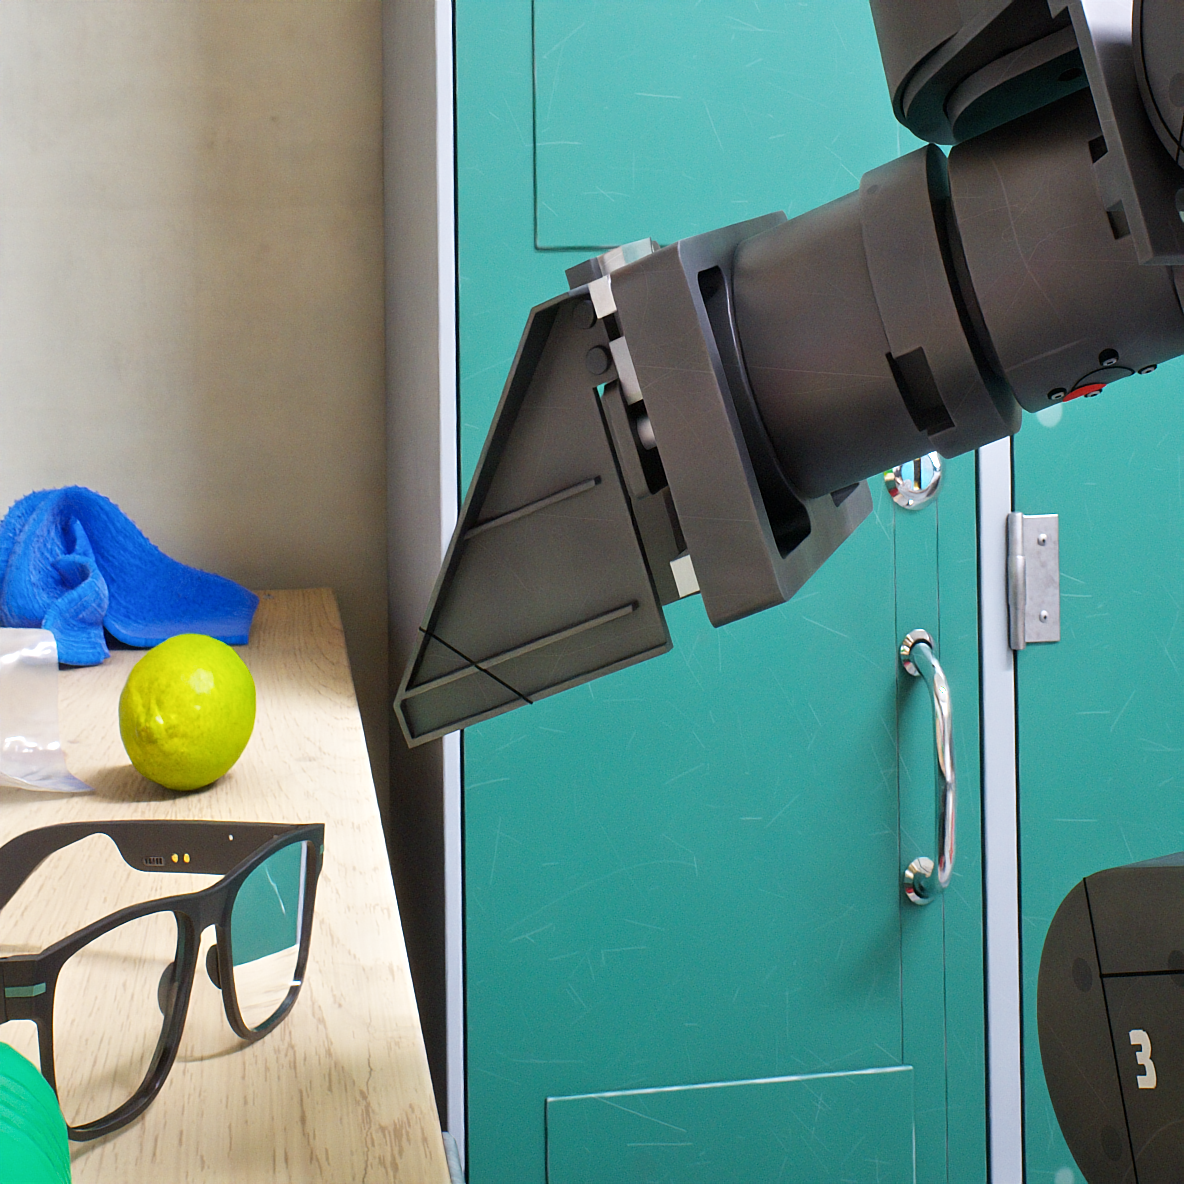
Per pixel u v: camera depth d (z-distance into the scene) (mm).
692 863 1006
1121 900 404
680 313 437
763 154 1018
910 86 462
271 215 1470
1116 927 405
